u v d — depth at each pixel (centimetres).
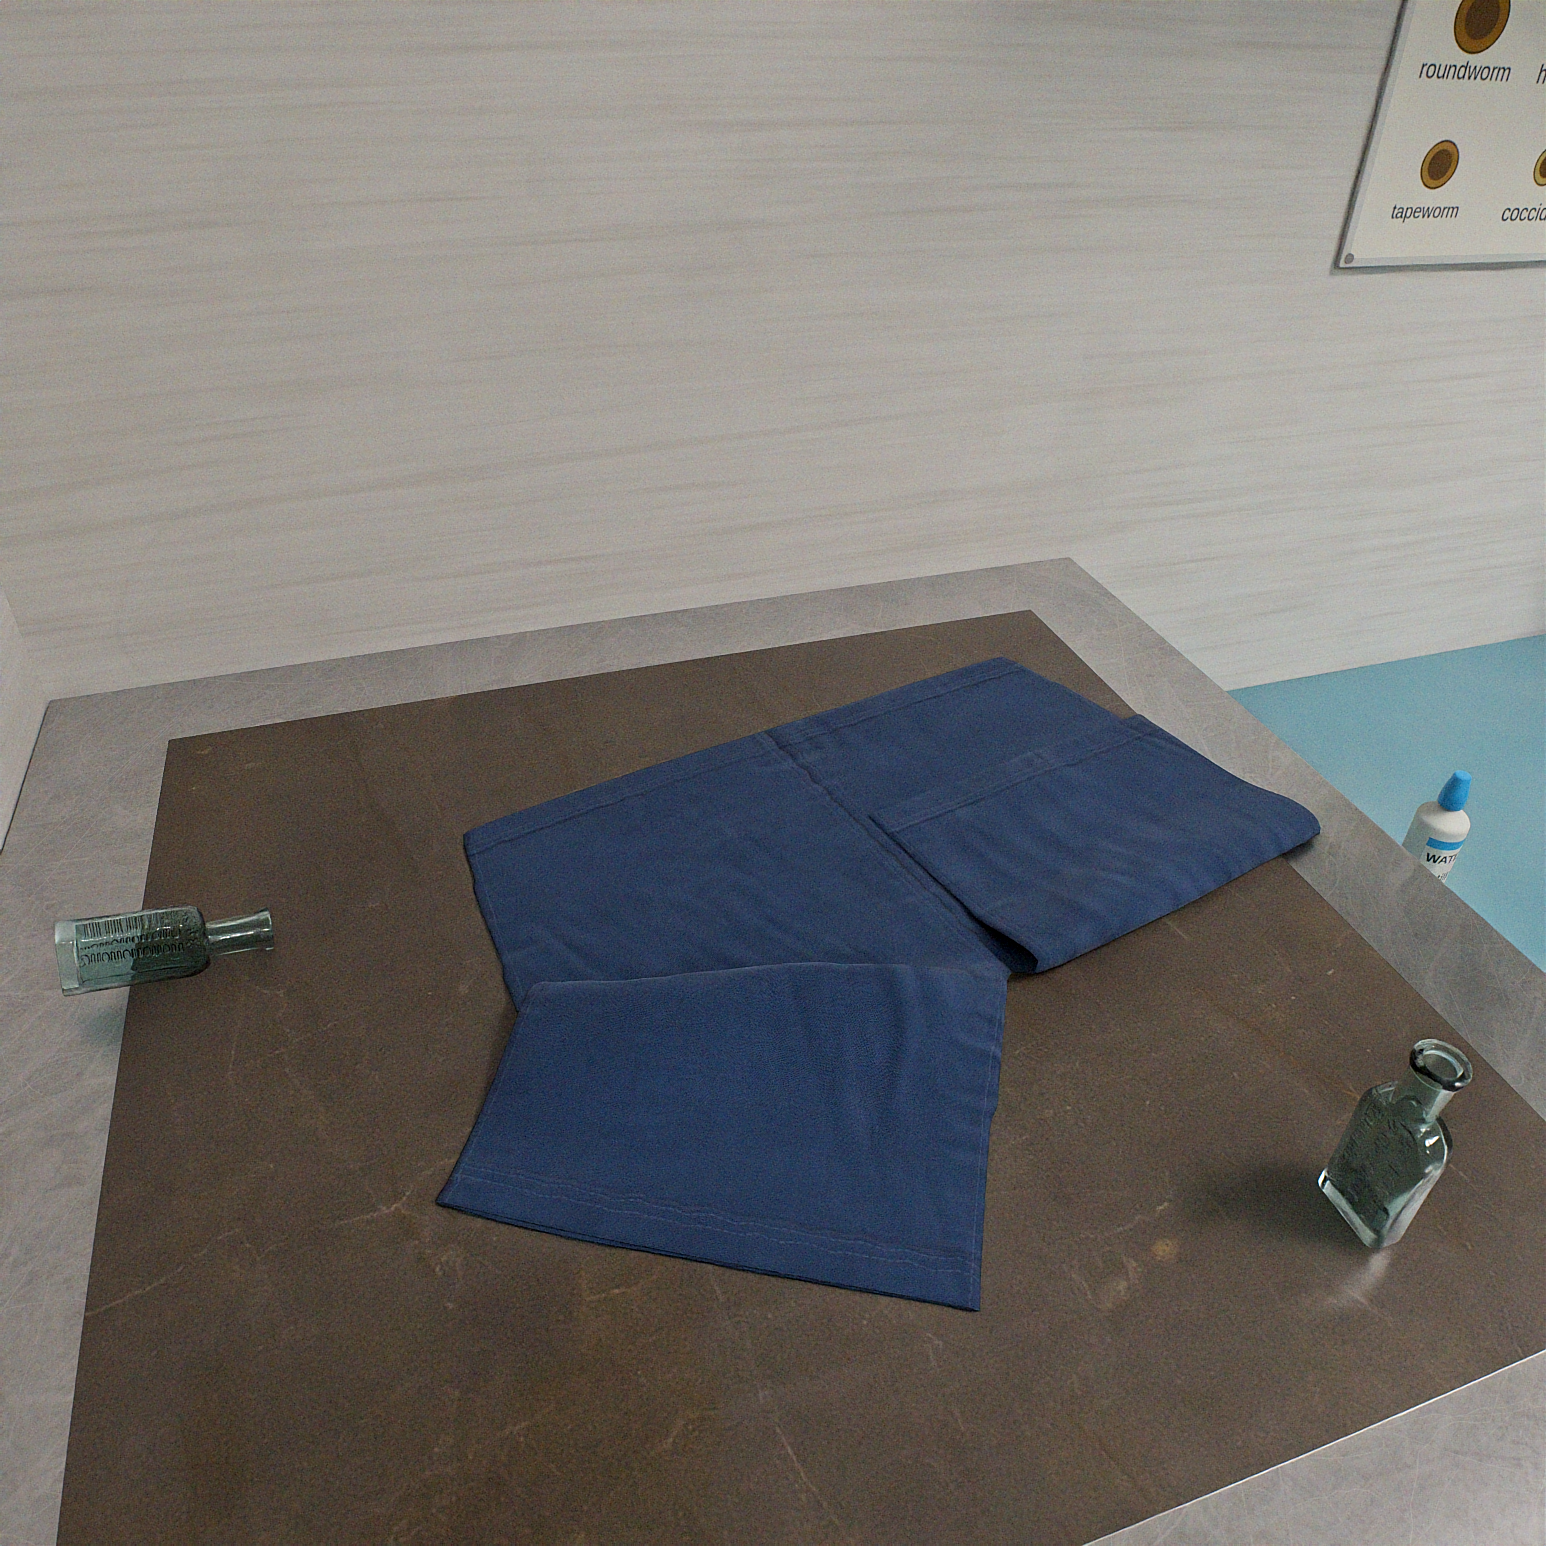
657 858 53.7
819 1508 31.8
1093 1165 41.1
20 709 59.7
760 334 65.2
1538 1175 40.8
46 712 63.0
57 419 56.2
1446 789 70.4
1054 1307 36.7
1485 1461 32.9
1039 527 78.9
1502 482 90.5
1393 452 85.0
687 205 59.9
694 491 69.4
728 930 50.0
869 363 68.2
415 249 57.1
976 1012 45.2
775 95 58.1
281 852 53.8
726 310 63.8
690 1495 32.0
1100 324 71.4
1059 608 74.8
